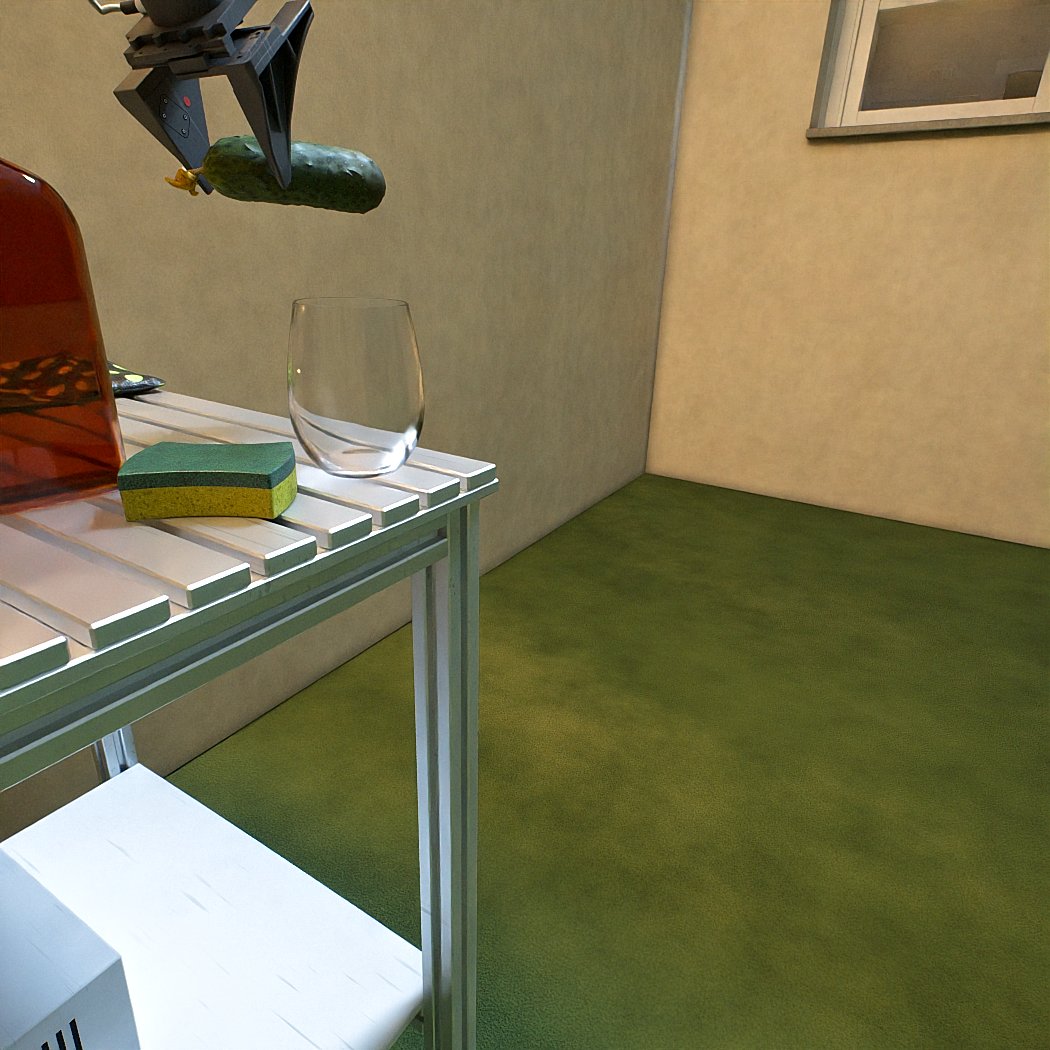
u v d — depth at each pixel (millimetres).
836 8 2375
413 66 1462
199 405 667
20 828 1118
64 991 594
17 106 918
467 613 556
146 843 885
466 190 1683
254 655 384
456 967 676
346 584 437
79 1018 603
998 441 2415
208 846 882
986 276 2301
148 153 1060
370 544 426
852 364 2569
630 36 2183
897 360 2494
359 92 1360
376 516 433
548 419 2265
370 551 442
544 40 1819
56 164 965
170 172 1092
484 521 2069
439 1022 725
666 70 2439
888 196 2370
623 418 2782
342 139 1349
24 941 634
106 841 888
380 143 1429
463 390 1842
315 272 1359
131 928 781
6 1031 567
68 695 305
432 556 498
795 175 2488
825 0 2308
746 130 2525
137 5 502
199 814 929
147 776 991
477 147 1685
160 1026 689
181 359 1168
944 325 2395
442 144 1581
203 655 361
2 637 287
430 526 488
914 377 2483
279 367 1334
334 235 1379
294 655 1531
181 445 446
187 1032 684
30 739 301
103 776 1004
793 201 2514
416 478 486
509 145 1787
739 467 2894
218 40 469
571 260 2171
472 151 1672
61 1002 587
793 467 2784
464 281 1749
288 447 449
